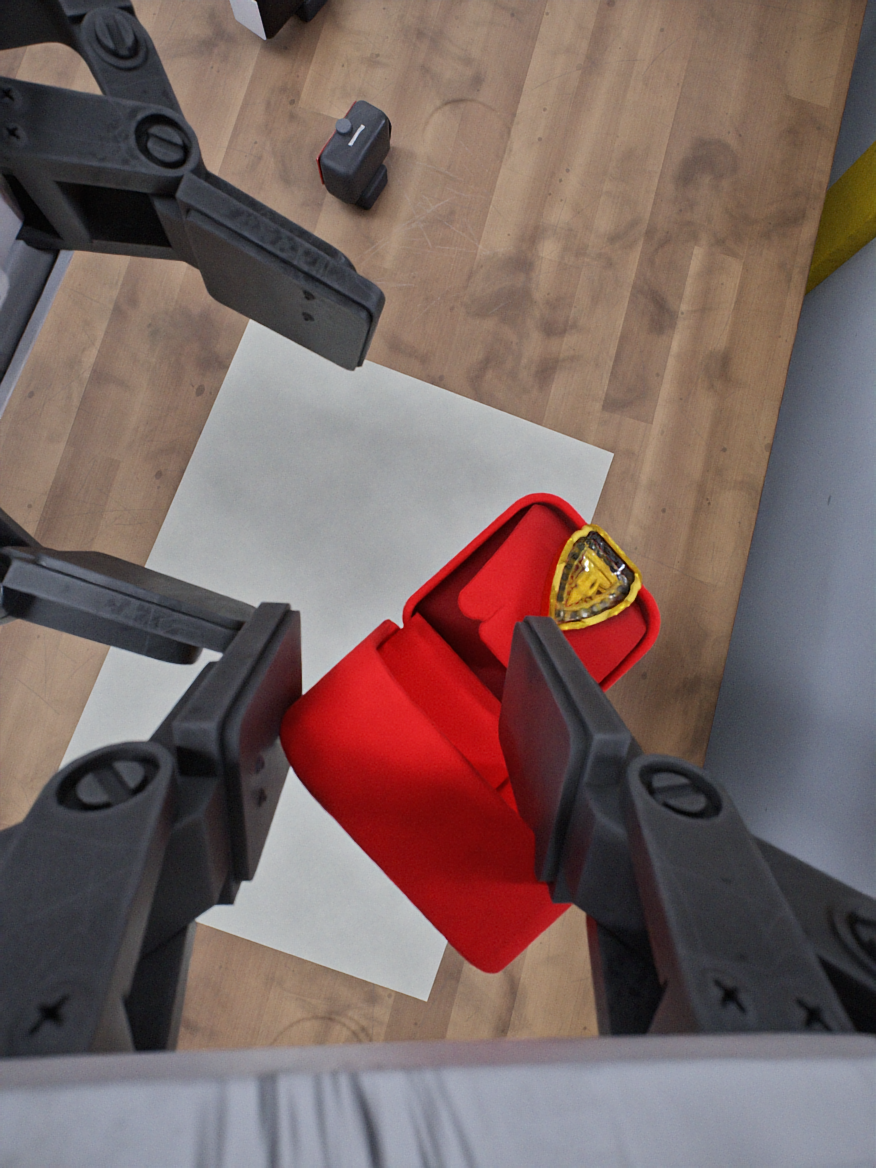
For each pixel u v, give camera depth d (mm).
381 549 349
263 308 109
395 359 361
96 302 352
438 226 370
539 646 86
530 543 136
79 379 347
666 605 357
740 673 492
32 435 343
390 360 360
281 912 327
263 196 365
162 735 65
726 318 377
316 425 353
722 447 369
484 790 76
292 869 329
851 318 472
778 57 396
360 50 378
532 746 81
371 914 330
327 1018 324
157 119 86
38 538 338
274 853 330
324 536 347
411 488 353
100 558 102
